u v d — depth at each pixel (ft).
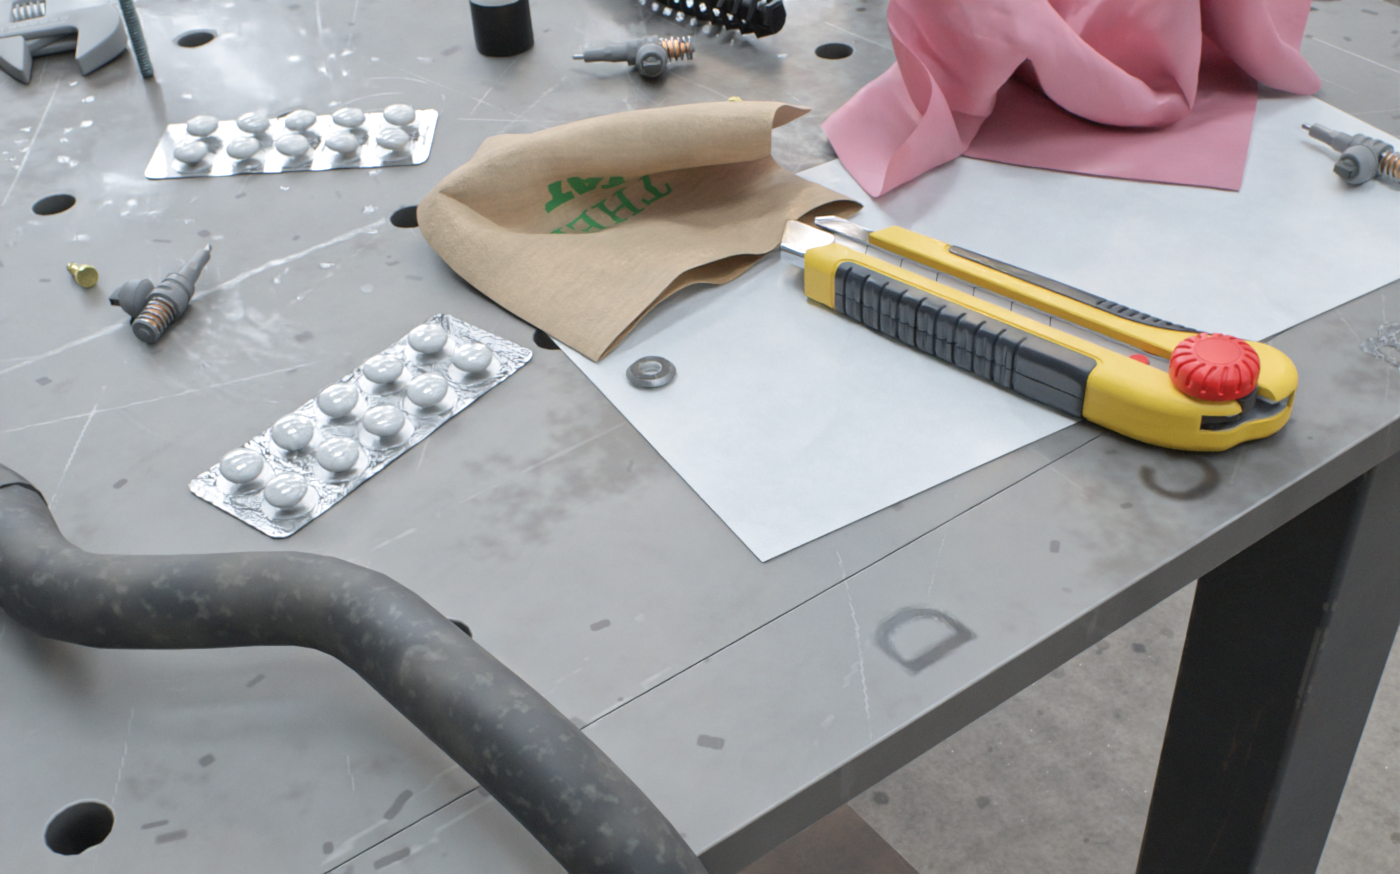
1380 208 1.816
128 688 1.369
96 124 2.134
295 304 1.791
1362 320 1.664
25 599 1.307
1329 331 1.653
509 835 1.233
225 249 1.884
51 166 2.055
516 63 2.202
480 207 1.828
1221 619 2.470
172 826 1.256
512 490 1.534
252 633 1.305
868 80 2.112
